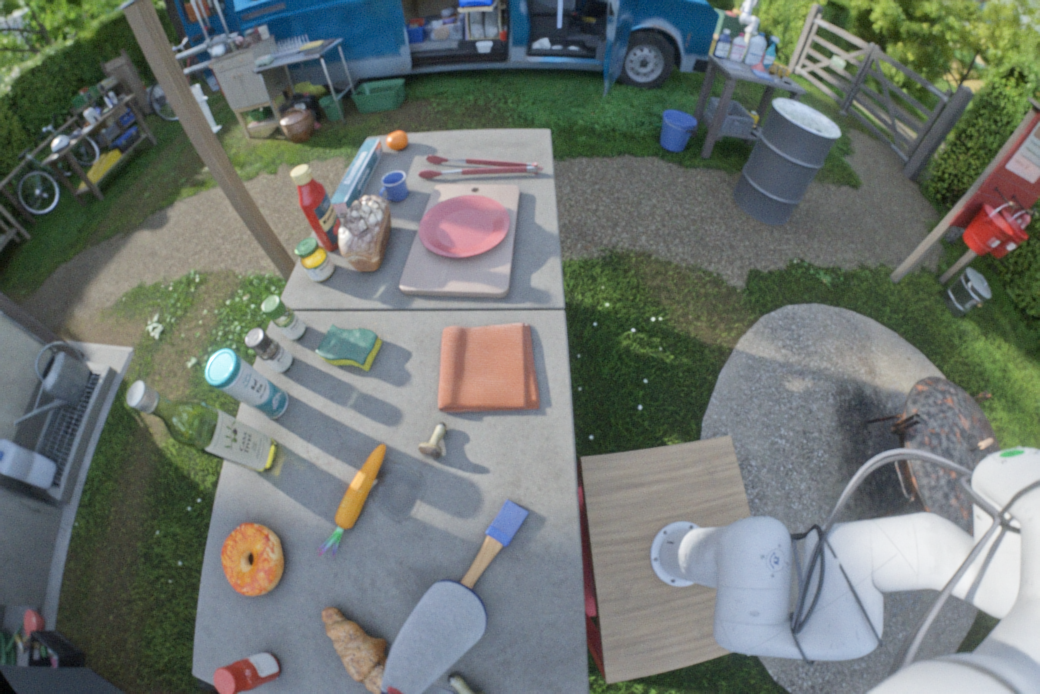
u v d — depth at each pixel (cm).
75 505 82.2
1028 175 102.5
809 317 173.4
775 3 497.6
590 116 280.3
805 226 221.8
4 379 71.5
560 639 35.8
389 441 50.9
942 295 191.9
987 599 12.8
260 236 116.0
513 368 58.1
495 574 40.8
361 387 55.8
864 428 134.7
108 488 93.8
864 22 543.9
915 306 183.4
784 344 162.7
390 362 58.9
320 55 221.9
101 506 86.7
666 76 319.7
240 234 197.4
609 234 203.0
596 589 53.1
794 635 23.6
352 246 63.4
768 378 151.5
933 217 258.9
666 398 146.0
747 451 131.4
